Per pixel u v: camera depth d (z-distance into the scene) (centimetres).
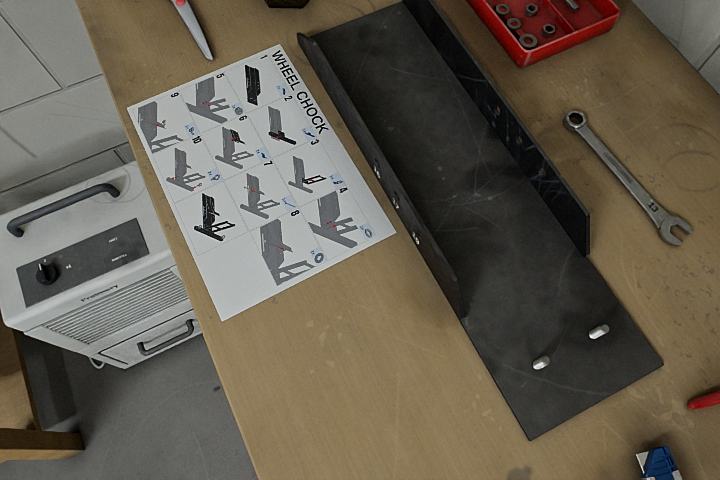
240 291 49.1
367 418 44.8
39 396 132.5
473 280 49.0
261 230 51.5
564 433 44.2
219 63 59.6
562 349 46.5
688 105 56.9
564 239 50.5
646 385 45.6
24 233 95.3
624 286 49.1
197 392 132.6
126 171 100.1
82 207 97.2
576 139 55.3
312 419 44.8
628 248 50.6
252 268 50.0
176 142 55.5
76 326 100.9
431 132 55.3
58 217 96.5
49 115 98.5
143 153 55.1
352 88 57.6
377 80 58.0
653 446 43.7
